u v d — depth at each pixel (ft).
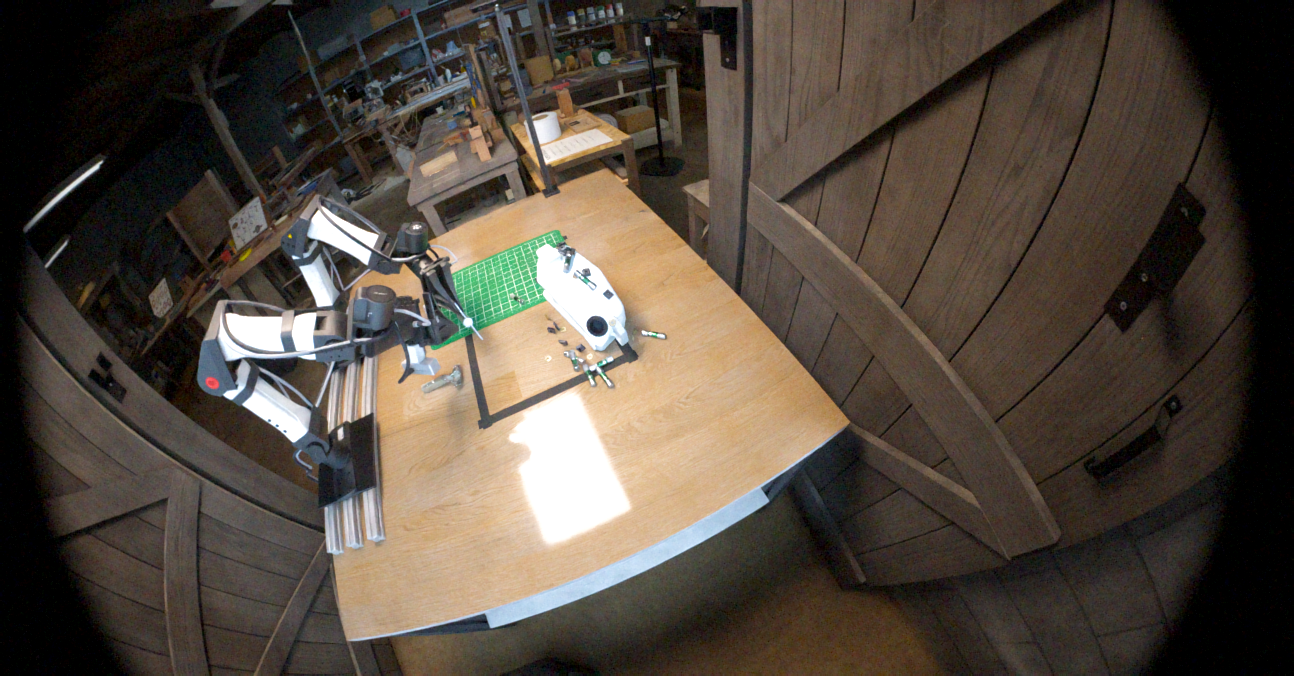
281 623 1.688
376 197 12.605
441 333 2.131
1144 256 0.303
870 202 1.593
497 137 5.359
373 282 3.681
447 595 1.586
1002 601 1.374
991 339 1.103
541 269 2.588
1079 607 0.655
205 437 2.026
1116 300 0.479
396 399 2.541
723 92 2.405
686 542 3.232
